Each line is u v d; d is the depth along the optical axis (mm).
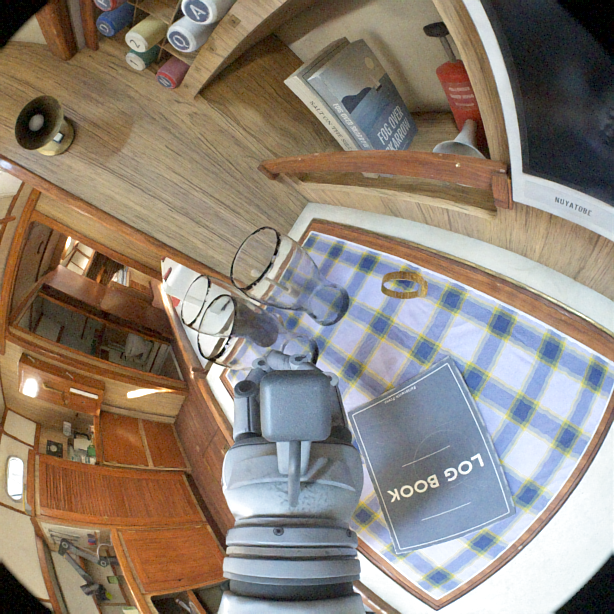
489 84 85
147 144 304
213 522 1362
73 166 235
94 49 132
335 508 81
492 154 144
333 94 228
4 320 825
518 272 231
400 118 305
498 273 247
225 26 122
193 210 411
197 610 531
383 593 158
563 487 103
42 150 174
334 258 437
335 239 453
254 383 166
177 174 363
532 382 184
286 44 313
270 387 58
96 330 2670
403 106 298
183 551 920
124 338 2911
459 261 290
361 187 379
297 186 493
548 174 95
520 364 201
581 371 142
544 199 117
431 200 287
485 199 235
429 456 218
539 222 163
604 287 128
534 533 96
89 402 1415
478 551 129
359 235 420
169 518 1126
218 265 488
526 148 94
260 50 298
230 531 71
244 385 163
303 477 85
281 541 61
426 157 194
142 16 108
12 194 526
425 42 190
